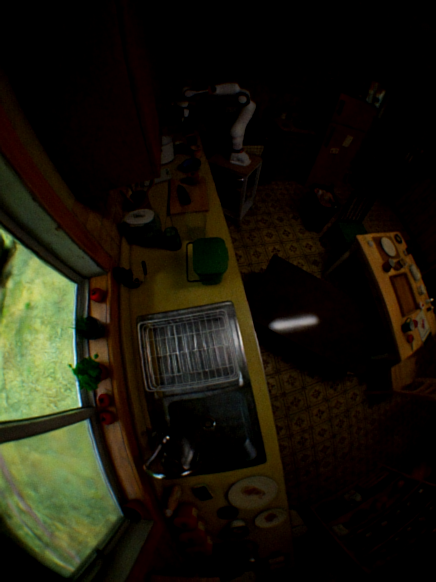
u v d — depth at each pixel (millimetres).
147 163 521
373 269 1214
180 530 351
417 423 1148
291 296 1451
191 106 1533
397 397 1381
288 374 1608
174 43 924
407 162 1804
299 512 892
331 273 2026
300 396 1516
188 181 1222
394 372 1140
